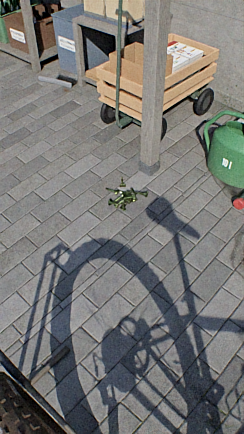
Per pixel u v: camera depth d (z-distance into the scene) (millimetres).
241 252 1495
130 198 1660
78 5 2404
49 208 1669
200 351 1222
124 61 1677
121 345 1242
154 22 1214
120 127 1892
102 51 2478
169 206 1672
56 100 2292
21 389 815
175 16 2095
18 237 1558
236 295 1364
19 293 1382
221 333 1263
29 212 1658
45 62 2676
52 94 2344
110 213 1647
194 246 1524
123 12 1854
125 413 1088
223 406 1094
